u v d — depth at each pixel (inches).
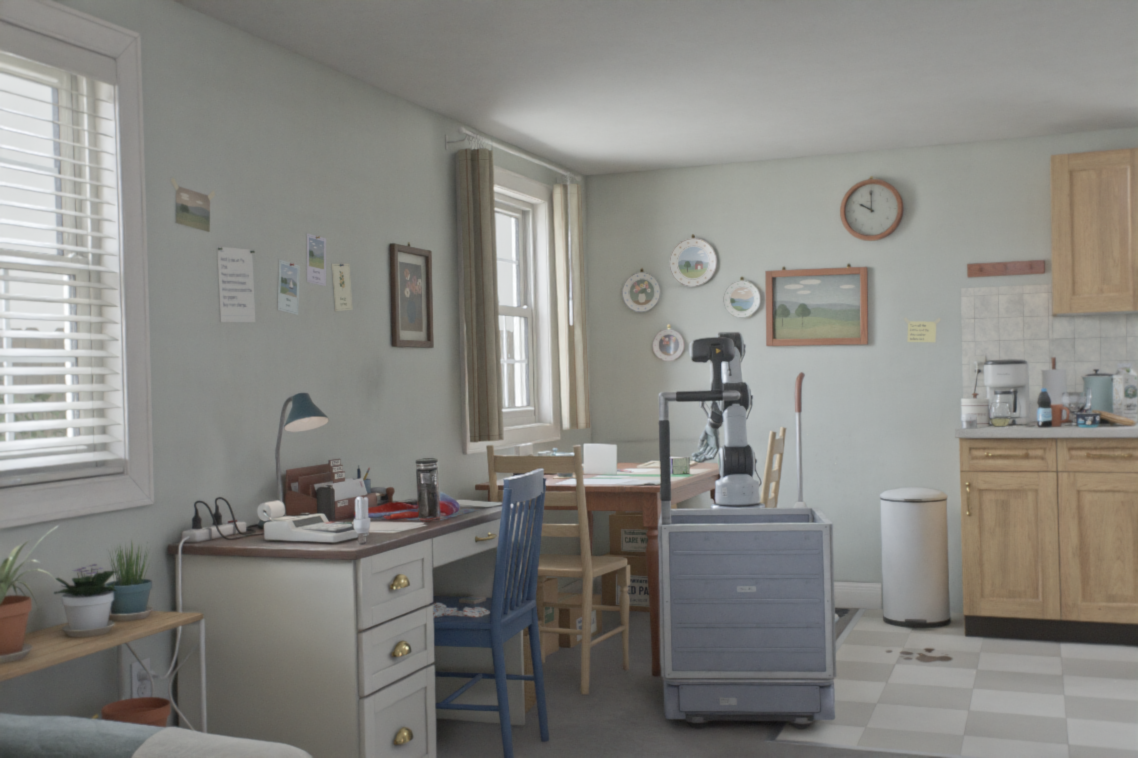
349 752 125.33
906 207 236.53
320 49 156.54
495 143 205.92
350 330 169.07
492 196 199.75
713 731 160.40
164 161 133.82
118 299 127.04
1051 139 227.40
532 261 237.20
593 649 209.46
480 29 149.02
